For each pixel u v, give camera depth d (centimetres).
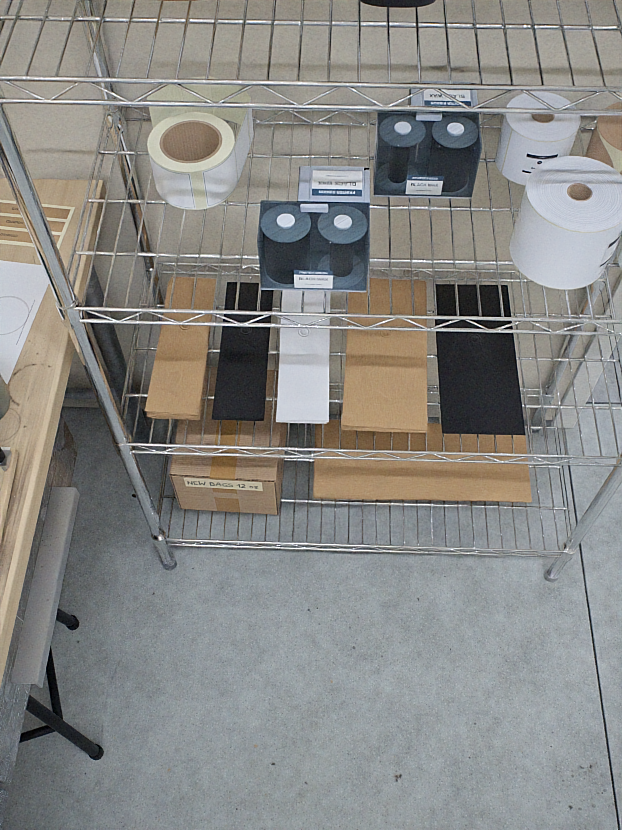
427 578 183.0
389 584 182.3
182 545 172.9
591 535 187.9
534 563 184.6
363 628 177.4
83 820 158.8
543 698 169.8
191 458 163.0
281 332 147.4
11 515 107.8
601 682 171.4
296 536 188.2
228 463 162.3
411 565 184.5
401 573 183.6
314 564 184.7
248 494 166.2
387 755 164.4
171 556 180.0
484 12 113.7
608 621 177.9
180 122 115.2
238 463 162.4
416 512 173.7
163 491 179.1
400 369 142.9
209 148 118.5
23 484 110.1
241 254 111.9
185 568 184.4
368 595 181.1
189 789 161.4
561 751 164.6
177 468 161.9
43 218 94.7
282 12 114.7
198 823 158.4
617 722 167.3
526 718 167.8
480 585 182.1
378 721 167.7
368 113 126.1
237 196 143.8
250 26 116.7
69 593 181.6
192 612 179.3
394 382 141.5
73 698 170.3
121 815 159.2
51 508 119.1
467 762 163.7
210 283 152.1
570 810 159.2
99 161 138.3
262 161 137.1
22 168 88.3
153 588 182.1
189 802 160.3
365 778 162.3
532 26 81.9
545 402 189.6
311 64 121.4
